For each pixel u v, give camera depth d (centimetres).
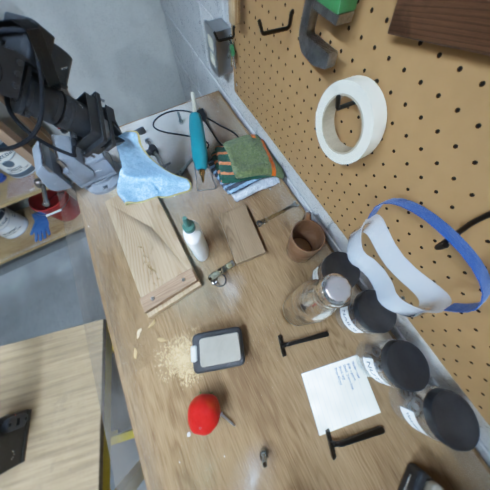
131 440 111.6
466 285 28.8
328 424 42.9
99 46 108.9
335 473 40.1
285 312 46.9
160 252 55.4
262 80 51.8
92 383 53.4
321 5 26.2
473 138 22.0
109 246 58.0
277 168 62.2
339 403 44.3
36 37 29.5
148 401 44.4
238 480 39.7
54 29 97.2
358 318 41.1
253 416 43.5
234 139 67.6
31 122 113.0
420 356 37.9
